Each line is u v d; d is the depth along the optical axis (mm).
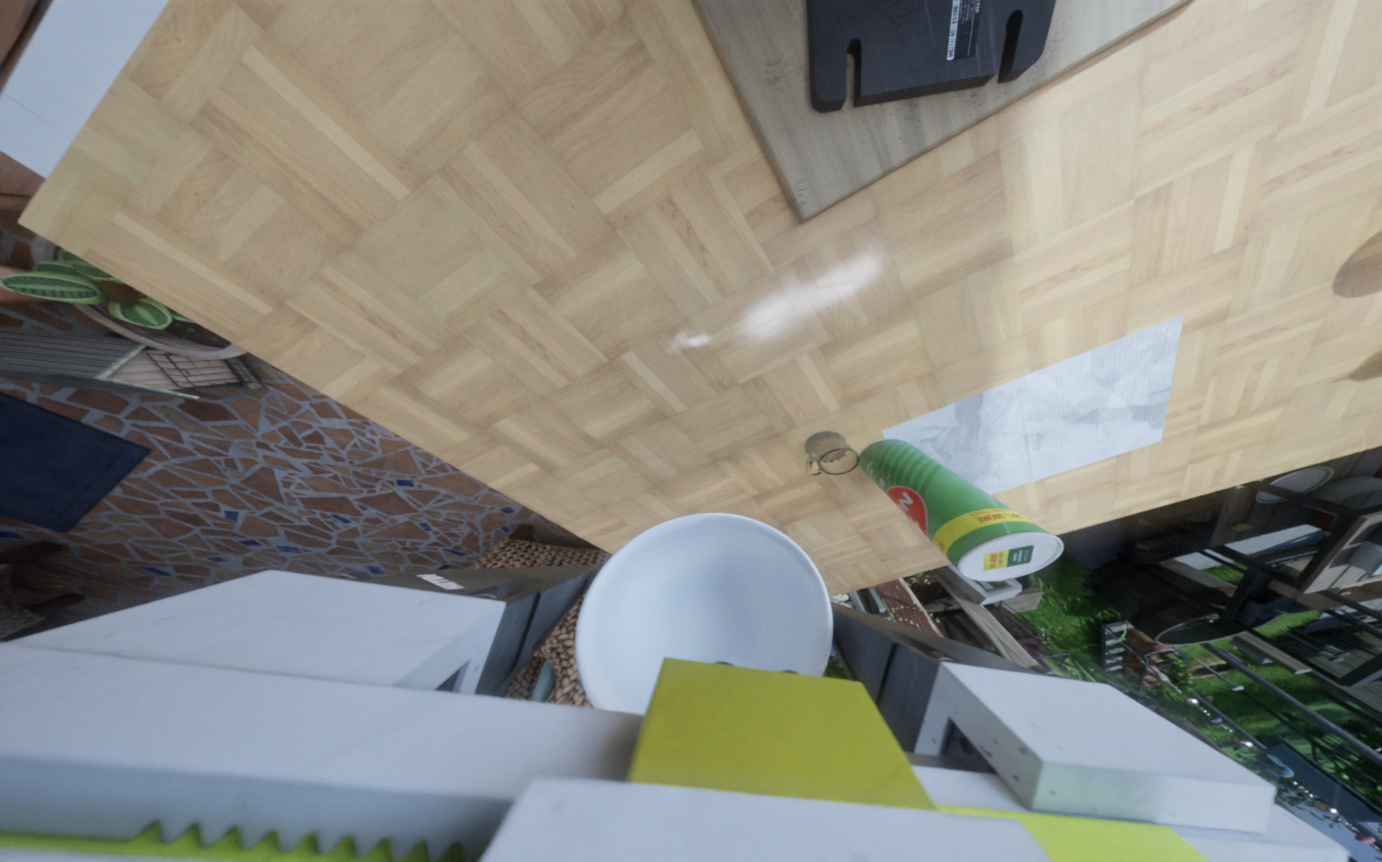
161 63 161
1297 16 171
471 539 1470
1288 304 270
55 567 1434
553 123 181
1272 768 843
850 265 234
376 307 234
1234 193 219
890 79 164
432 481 1244
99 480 1150
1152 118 193
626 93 176
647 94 176
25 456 1074
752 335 261
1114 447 362
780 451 339
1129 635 2062
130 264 210
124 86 165
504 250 217
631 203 205
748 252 225
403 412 287
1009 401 315
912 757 52
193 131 176
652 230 214
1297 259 248
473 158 188
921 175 204
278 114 173
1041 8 152
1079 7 158
